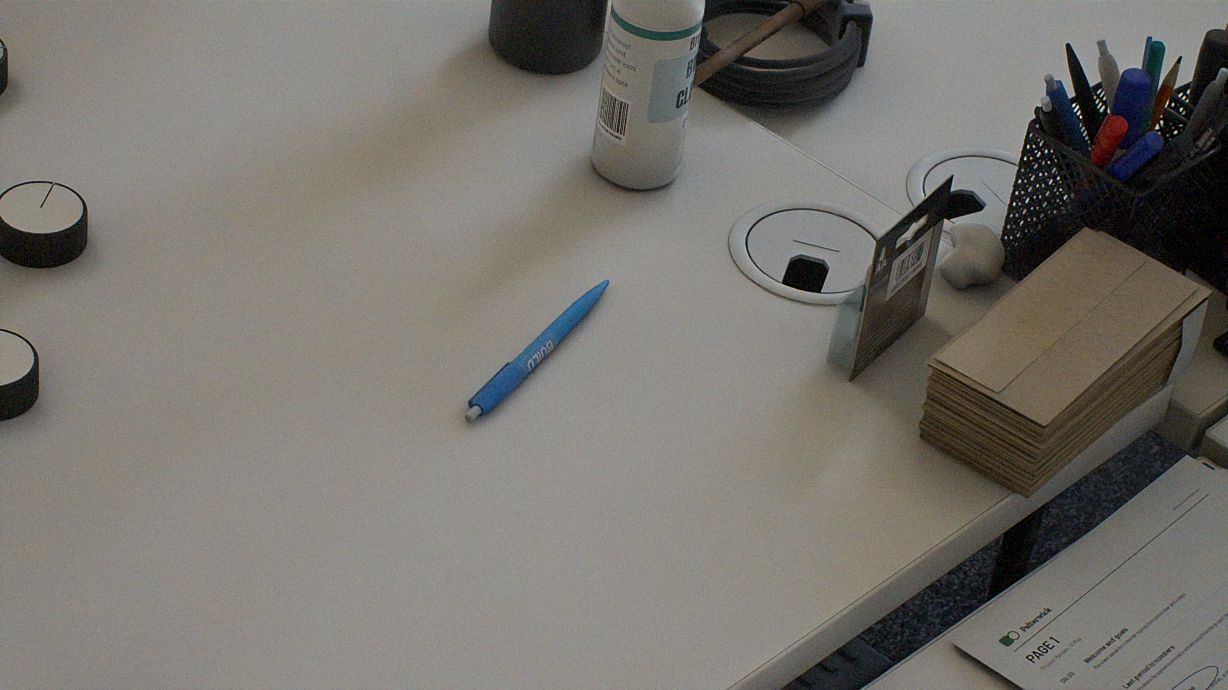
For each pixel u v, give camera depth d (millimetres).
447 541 1757
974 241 1951
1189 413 1927
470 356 1871
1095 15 2227
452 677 1684
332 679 1674
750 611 1742
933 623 2865
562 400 1851
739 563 1768
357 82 2053
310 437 1806
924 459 1846
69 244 1887
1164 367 1907
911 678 1755
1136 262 1906
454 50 2089
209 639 1685
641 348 1892
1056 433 1814
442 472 1797
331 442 1805
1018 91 2150
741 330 1913
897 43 2176
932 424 1848
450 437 1818
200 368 1839
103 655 1669
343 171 1985
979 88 2148
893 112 2118
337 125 2018
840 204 2012
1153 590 1817
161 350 1847
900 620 2864
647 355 1888
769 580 1761
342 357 1859
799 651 1731
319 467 1789
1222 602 1815
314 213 1952
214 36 2074
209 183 1963
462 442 1816
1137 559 1834
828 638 1749
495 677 1687
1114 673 1766
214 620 1696
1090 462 1885
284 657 1681
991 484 1836
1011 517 1843
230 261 1911
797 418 1861
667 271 1946
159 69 2042
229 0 2104
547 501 1788
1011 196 1978
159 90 2026
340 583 1725
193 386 1827
